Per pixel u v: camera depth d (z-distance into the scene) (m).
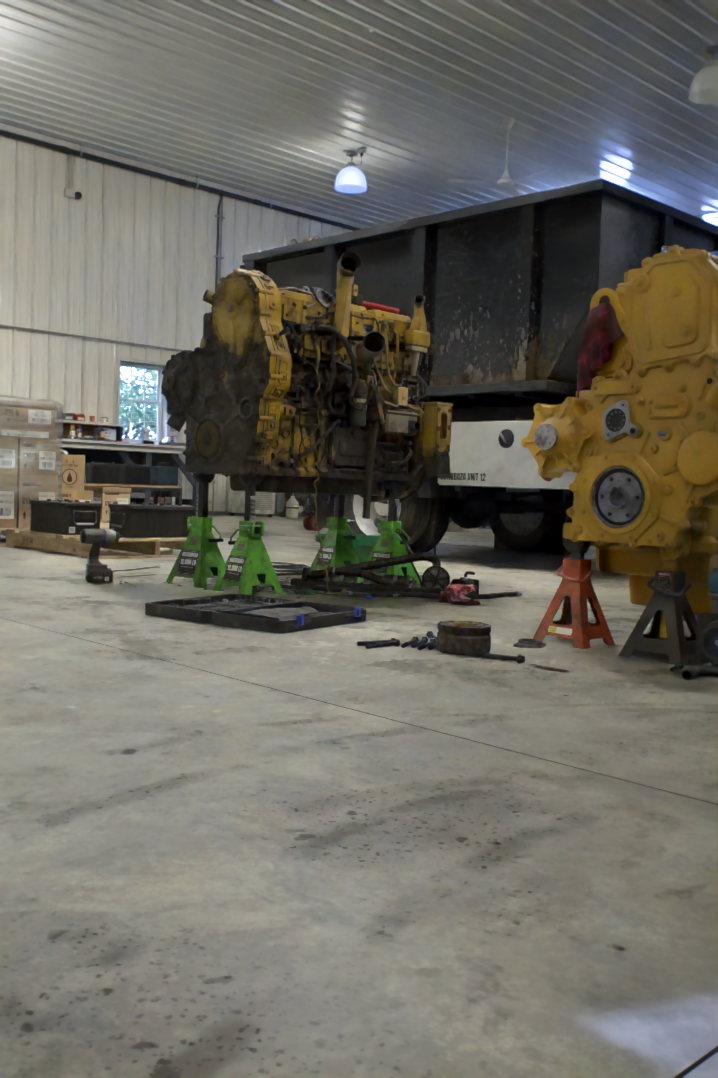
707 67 10.270
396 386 5.698
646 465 3.502
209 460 5.234
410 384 5.875
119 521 7.185
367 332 5.574
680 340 3.387
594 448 3.658
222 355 5.178
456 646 3.462
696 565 3.599
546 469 3.781
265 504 15.988
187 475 14.938
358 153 13.946
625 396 3.568
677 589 3.515
